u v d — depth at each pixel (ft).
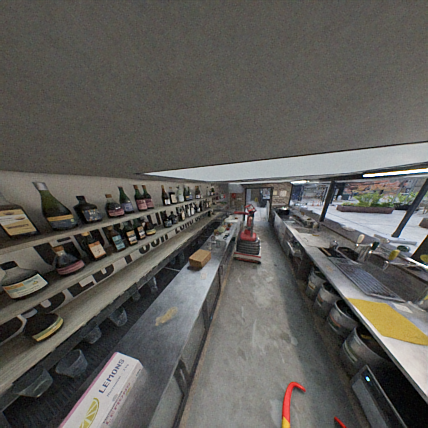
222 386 3.228
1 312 1.410
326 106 0.576
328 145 1.172
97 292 2.587
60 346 2.298
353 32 0.295
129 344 2.459
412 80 0.446
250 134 0.851
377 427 2.452
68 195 2.287
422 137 1.057
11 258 1.778
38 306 2.039
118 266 3.256
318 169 3.290
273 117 0.650
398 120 0.739
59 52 0.312
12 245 1.391
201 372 3.489
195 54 0.329
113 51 0.314
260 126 0.742
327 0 0.242
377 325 2.598
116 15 0.250
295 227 8.774
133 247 2.905
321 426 2.642
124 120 0.621
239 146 1.093
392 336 2.403
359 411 2.800
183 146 1.034
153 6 0.240
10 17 0.247
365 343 3.027
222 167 2.311
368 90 0.486
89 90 0.431
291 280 6.705
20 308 1.450
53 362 2.213
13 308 1.454
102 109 0.532
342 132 0.882
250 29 0.282
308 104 0.556
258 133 0.840
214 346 4.049
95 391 1.731
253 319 4.821
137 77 0.389
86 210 2.125
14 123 0.607
